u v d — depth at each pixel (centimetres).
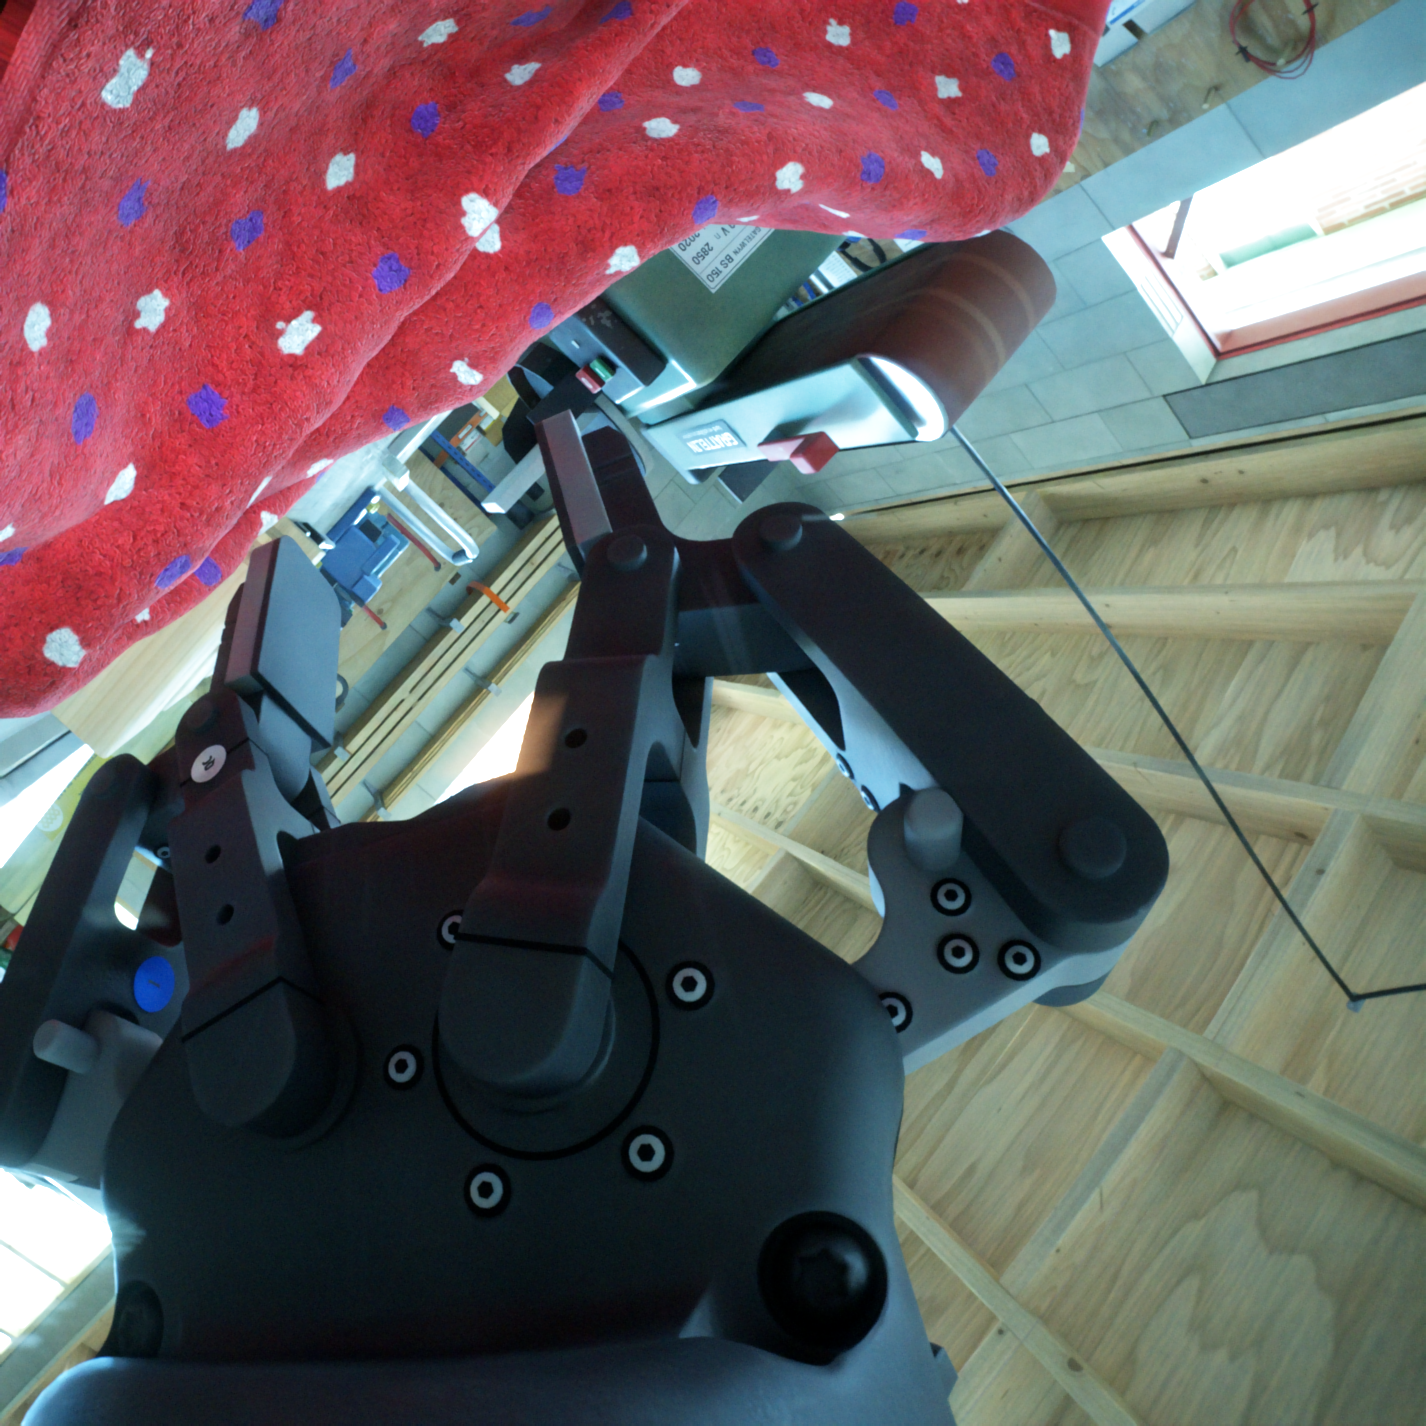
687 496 436.0
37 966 9.7
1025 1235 134.4
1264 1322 101.7
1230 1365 101.3
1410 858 121.2
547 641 422.5
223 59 11.2
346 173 16.8
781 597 8.5
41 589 15.7
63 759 50.8
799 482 440.2
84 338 13.0
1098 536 271.2
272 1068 6.5
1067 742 6.1
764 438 51.5
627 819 7.3
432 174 17.5
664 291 44.1
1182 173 166.9
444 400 23.2
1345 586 152.9
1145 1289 113.3
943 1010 5.8
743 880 306.9
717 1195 5.2
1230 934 143.2
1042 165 22.1
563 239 19.6
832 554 8.6
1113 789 5.6
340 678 324.0
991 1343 112.0
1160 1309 110.2
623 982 6.6
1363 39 127.0
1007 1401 109.1
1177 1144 120.7
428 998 7.3
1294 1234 105.1
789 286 44.5
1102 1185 117.3
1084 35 21.1
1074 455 271.0
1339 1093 111.6
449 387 22.8
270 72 12.5
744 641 9.8
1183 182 168.4
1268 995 118.5
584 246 19.8
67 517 14.7
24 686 16.1
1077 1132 141.5
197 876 8.9
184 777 10.9
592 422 66.4
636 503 11.4
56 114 9.0
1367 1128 96.0
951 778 6.4
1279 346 187.2
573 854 7.0
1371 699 133.3
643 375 46.2
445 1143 6.3
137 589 16.6
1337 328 172.8
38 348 11.5
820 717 9.5
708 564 10.0
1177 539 234.5
